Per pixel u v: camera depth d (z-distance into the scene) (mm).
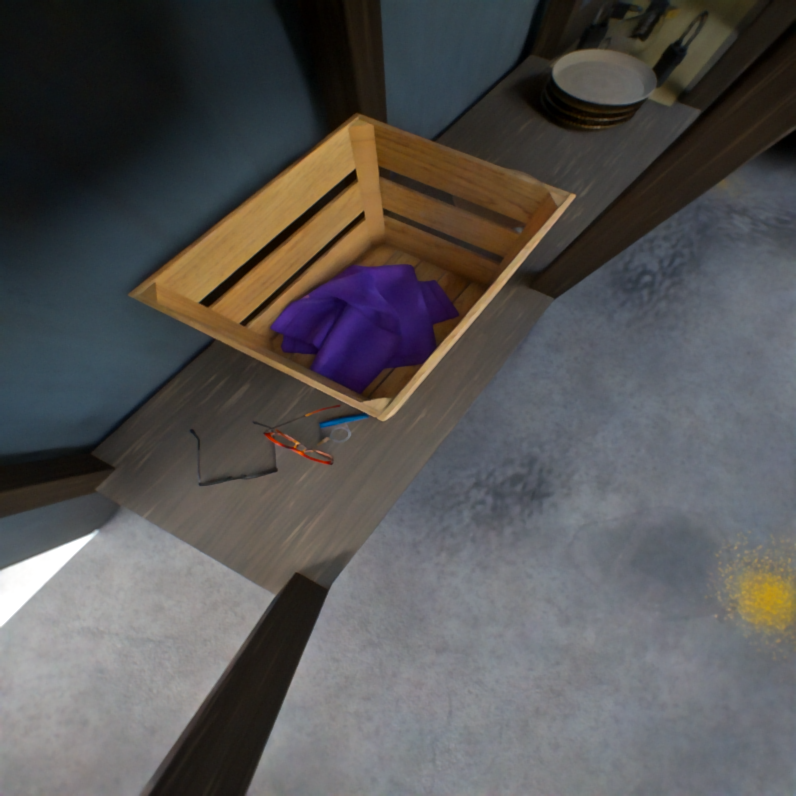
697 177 211
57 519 430
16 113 170
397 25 329
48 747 449
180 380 388
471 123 526
